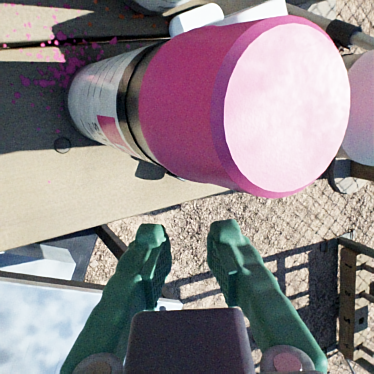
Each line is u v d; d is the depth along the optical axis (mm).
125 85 172
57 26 289
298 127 124
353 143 206
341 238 1690
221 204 1365
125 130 179
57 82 298
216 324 99
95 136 257
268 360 127
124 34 315
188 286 1372
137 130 165
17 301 488
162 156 154
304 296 1683
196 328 98
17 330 496
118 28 311
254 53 110
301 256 1620
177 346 93
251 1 363
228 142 113
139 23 318
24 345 505
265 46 112
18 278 503
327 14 1340
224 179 125
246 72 111
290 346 131
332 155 135
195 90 118
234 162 115
